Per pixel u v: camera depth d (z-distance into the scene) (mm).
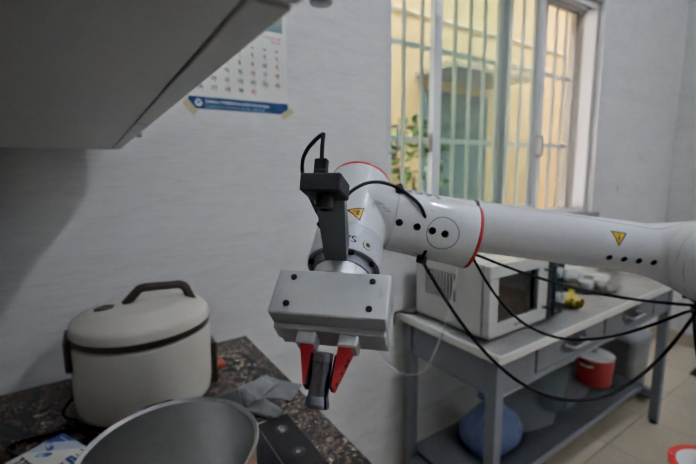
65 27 159
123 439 514
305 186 326
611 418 2152
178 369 749
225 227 1164
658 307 1929
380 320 341
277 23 1180
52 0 134
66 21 153
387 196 449
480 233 444
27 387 944
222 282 1177
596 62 2274
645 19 2485
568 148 2431
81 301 985
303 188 326
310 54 1251
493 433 1256
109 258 1008
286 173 1252
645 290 1812
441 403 1803
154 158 1039
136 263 1044
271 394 886
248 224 1201
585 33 2280
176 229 1089
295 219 1288
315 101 1279
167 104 343
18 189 893
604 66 2270
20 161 890
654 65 2630
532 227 546
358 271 390
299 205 1290
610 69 2312
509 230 546
